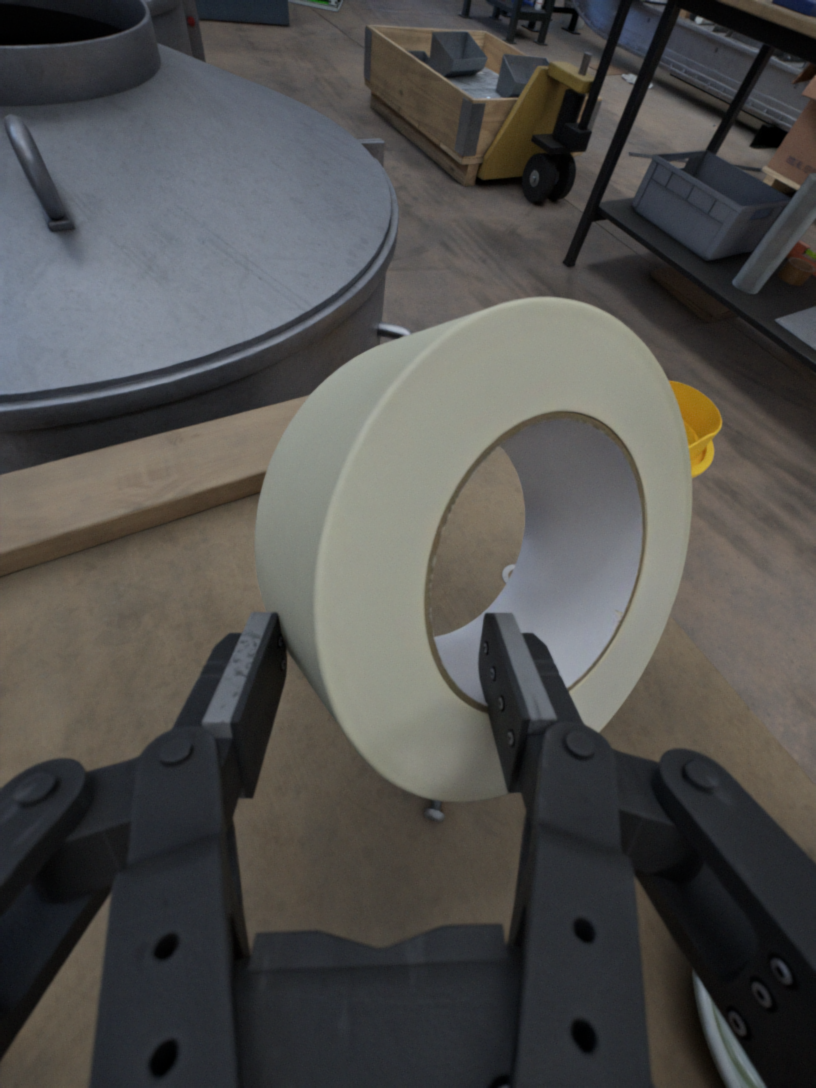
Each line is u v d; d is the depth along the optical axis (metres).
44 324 0.400
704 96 3.720
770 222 1.591
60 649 0.237
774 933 0.058
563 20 4.444
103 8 0.586
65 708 0.223
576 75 1.830
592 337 0.108
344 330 0.578
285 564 0.100
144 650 0.242
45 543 0.249
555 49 3.888
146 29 0.504
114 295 0.424
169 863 0.057
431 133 2.176
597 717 0.142
